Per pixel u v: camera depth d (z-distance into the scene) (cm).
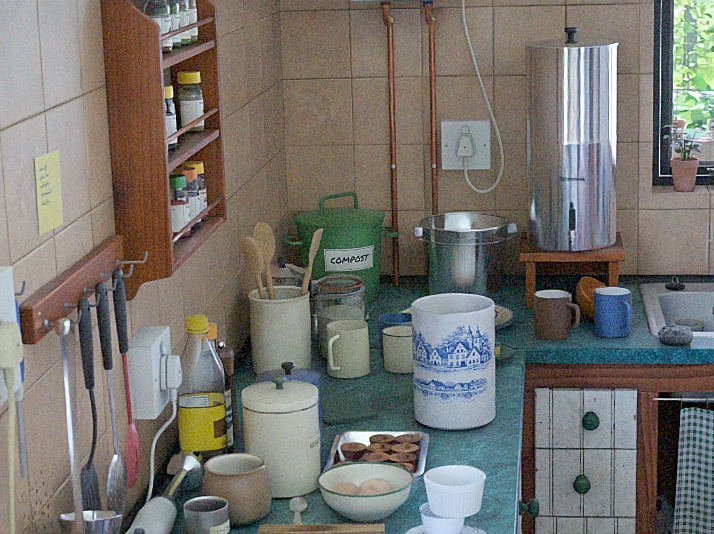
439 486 224.7
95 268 219.6
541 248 363.5
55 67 208.4
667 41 384.2
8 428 174.0
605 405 335.2
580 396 335.5
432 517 226.7
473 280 365.0
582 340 337.4
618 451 337.2
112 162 234.5
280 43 384.0
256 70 352.5
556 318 336.4
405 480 247.8
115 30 229.8
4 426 188.6
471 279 364.9
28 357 197.4
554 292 342.9
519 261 389.9
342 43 382.7
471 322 277.5
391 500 239.0
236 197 329.8
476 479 230.5
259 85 356.1
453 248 362.9
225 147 318.5
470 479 231.5
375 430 284.1
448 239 362.6
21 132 195.0
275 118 376.7
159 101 231.5
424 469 263.8
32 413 198.8
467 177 380.3
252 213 347.2
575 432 337.3
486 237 362.5
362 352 315.3
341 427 286.3
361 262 369.5
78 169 218.6
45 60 204.3
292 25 383.2
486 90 381.2
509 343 336.9
